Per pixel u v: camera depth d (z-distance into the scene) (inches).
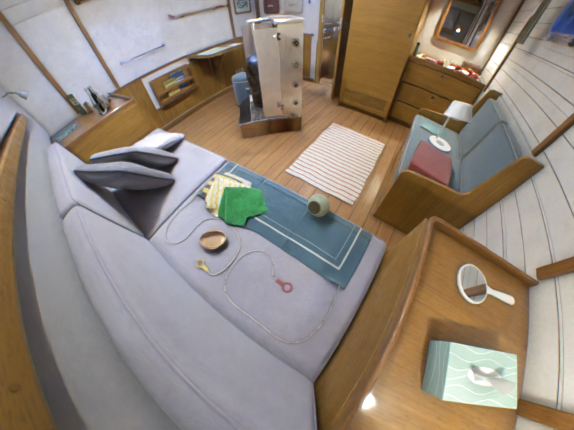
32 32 23.20
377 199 57.09
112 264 14.33
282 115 68.95
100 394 6.17
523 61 24.98
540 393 7.53
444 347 10.97
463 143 42.65
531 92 21.64
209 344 14.71
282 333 24.09
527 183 19.48
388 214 49.38
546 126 17.26
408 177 36.82
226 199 32.24
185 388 8.91
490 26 37.13
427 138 46.32
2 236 5.92
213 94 96.07
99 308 11.27
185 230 32.80
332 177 61.66
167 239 31.94
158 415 7.70
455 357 9.99
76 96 42.65
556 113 15.46
